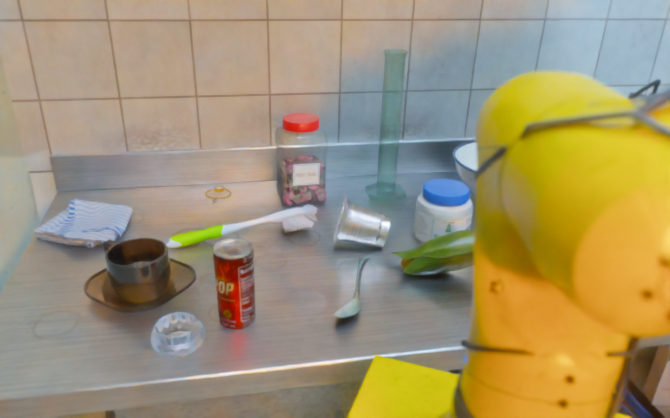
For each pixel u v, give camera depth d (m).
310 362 0.752
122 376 0.720
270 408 0.783
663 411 1.590
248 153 1.246
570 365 0.388
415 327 0.824
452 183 1.042
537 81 0.406
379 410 0.640
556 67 1.311
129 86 1.153
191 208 1.151
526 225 0.332
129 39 1.113
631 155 0.283
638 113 0.295
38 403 0.694
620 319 0.289
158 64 1.144
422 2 1.187
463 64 1.265
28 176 1.202
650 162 0.275
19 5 1.052
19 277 0.914
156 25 1.111
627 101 0.335
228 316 0.795
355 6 1.165
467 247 0.911
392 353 0.772
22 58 1.093
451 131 1.334
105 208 1.083
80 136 1.179
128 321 0.820
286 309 0.855
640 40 1.320
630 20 1.293
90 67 1.123
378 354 0.770
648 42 1.326
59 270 0.935
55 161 1.175
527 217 0.329
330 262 0.978
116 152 1.196
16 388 0.697
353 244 1.036
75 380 0.712
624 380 0.422
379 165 1.319
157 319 0.826
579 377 0.390
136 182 1.228
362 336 0.803
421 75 1.258
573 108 0.345
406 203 1.197
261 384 0.748
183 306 0.855
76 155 1.178
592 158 0.295
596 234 0.275
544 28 1.263
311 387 0.780
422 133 1.322
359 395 0.660
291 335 0.801
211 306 0.857
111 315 0.832
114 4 1.080
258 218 1.119
